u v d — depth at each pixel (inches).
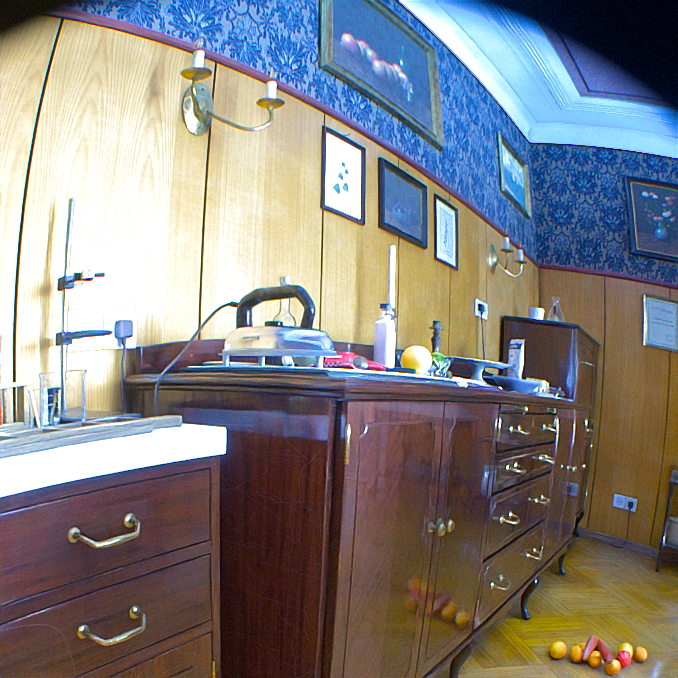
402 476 40.84
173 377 40.04
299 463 36.02
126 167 36.68
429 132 69.40
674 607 94.32
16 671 26.49
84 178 34.36
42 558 26.28
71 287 34.91
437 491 46.64
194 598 35.40
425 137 68.68
